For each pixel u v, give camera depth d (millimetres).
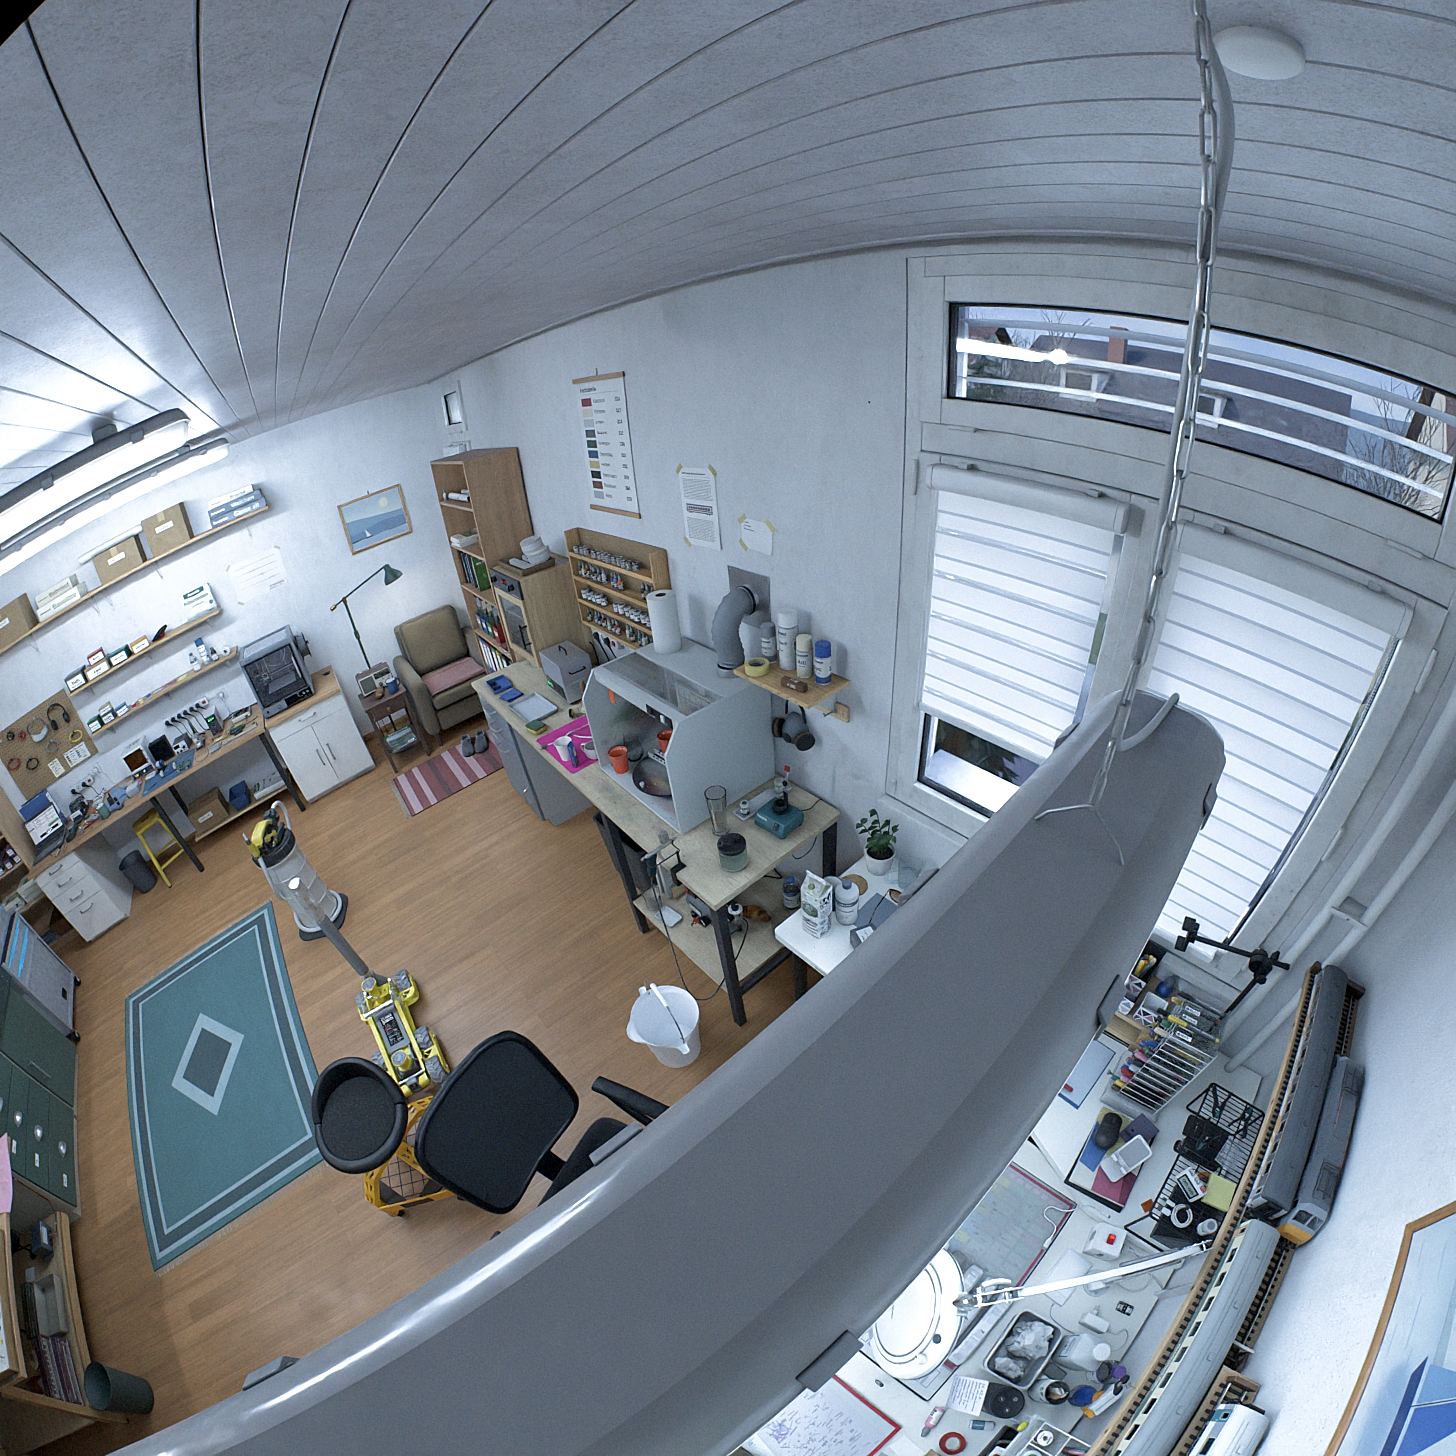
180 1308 999
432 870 3157
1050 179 504
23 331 177
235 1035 2137
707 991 2559
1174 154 340
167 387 705
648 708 1984
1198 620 1005
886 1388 865
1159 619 1092
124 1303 875
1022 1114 279
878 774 2012
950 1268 684
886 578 1596
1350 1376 282
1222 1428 347
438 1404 141
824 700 1929
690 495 2011
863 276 1147
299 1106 1917
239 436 2311
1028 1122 286
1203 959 1301
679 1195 240
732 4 190
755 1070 298
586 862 3211
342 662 3926
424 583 4191
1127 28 163
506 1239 224
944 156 481
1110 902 373
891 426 1338
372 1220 1593
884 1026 313
